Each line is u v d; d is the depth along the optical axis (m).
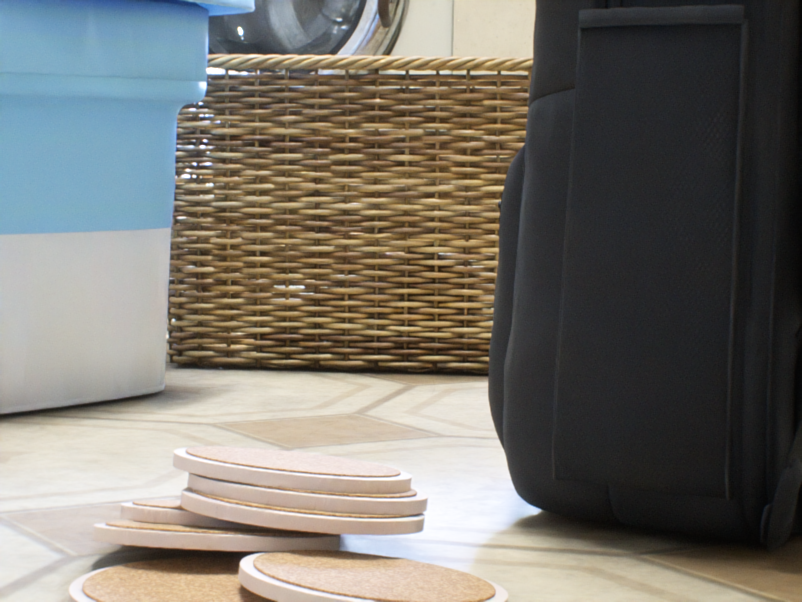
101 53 1.197
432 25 3.053
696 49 0.798
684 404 0.805
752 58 0.795
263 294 1.446
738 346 0.803
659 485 0.823
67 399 1.230
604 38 0.823
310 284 1.441
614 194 0.817
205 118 1.435
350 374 1.440
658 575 0.779
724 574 0.782
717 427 0.802
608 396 0.822
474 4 3.016
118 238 1.253
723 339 0.799
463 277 1.432
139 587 0.717
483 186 1.419
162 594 0.706
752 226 0.801
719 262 0.797
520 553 0.817
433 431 1.160
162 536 0.742
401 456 1.066
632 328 0.814
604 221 0.821
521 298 0.868
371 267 1.438
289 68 1.421
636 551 0.824
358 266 1.436
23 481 0.974
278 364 1.453
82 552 0.809
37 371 1.209
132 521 0.809
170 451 1.074
